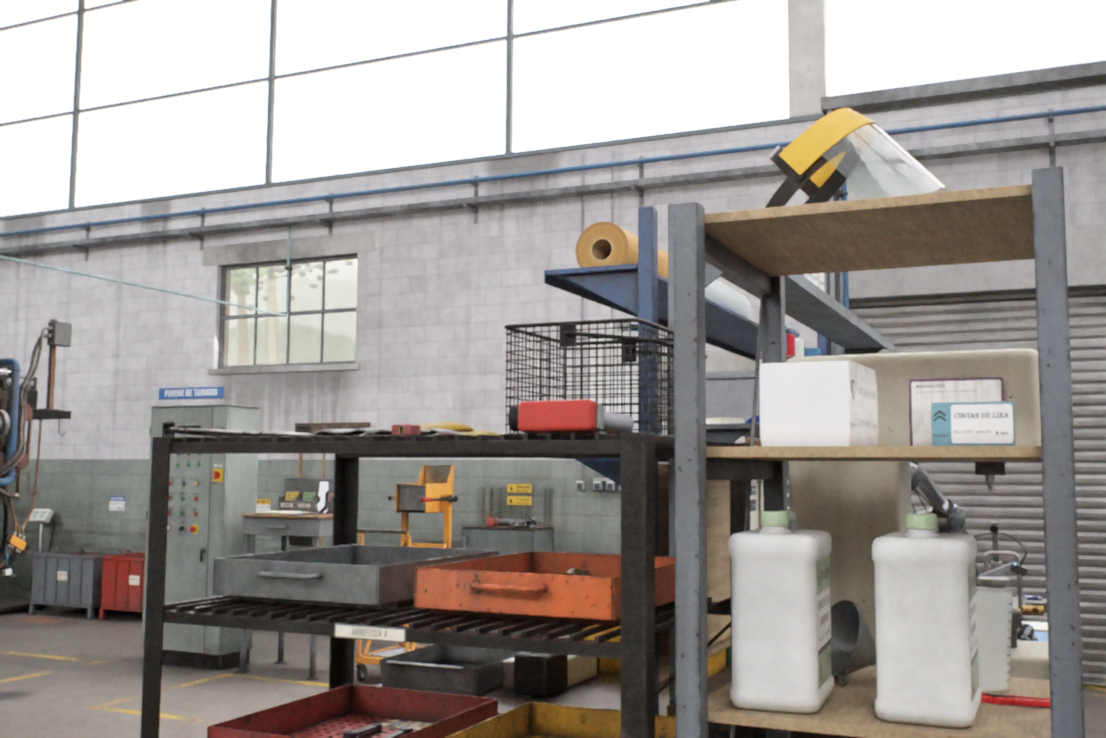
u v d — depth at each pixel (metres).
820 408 1.612
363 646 8.630
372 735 2.213
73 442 11.208
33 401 6.812
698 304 1.627
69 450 11.221
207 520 7.710
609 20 9.225
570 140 9.355
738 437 2.237
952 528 3.121
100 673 7.425
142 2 11.543
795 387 1.631
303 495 7.915
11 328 11.721
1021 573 3.052
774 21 8.714
